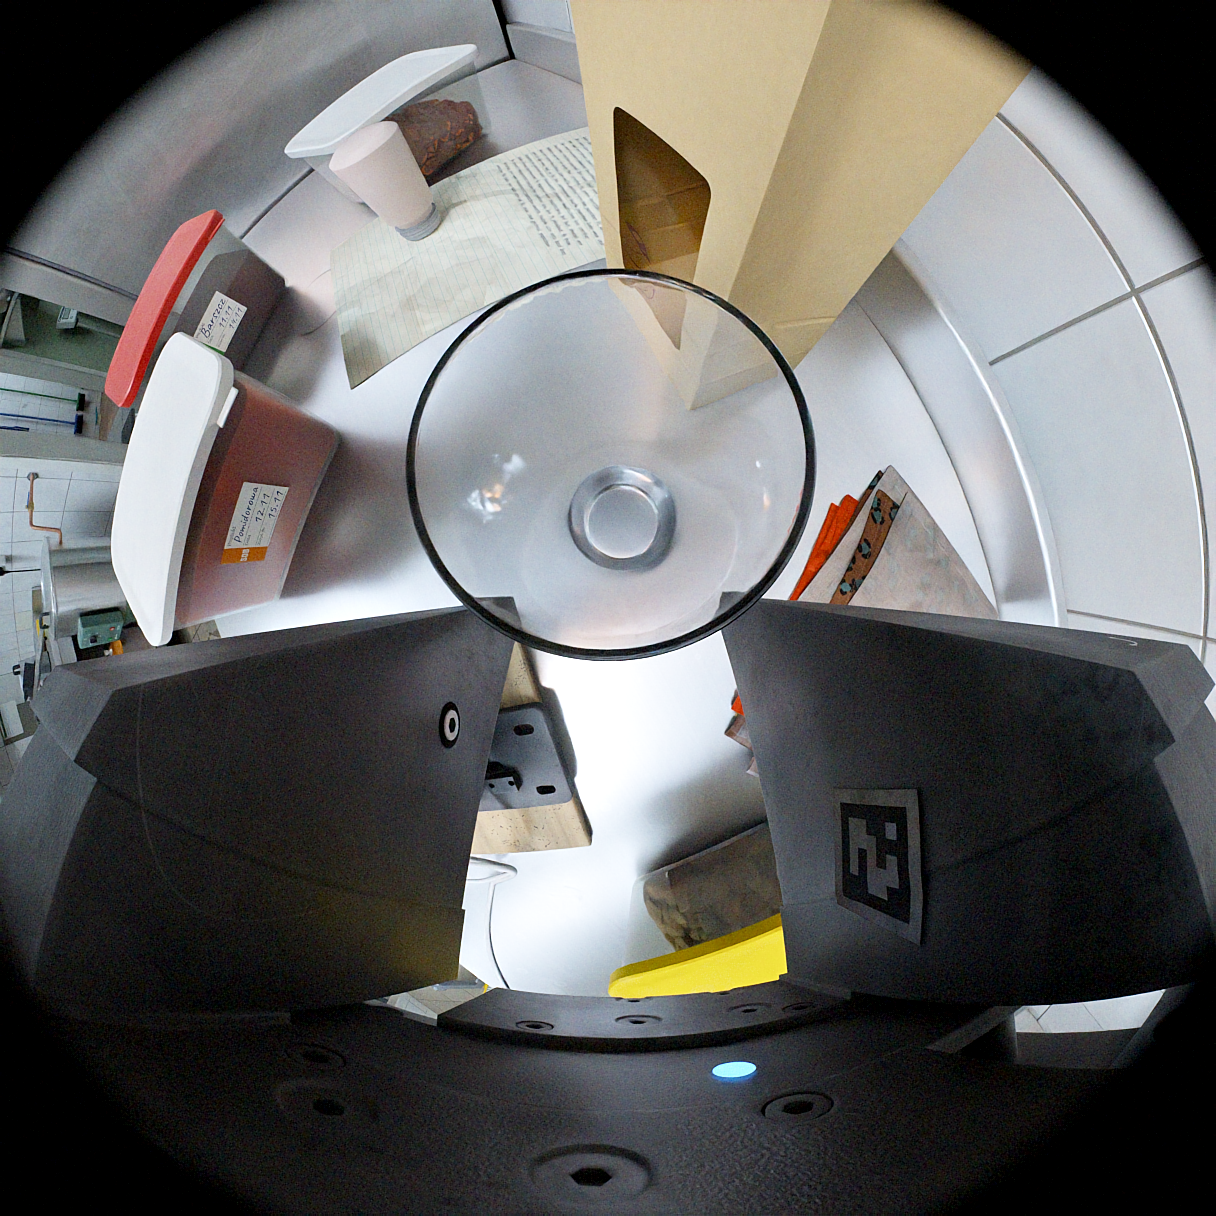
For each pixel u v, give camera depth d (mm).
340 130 83
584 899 267
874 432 192
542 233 187
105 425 1287
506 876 229
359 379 216
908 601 191
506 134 163
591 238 185
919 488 193
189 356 101
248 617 259
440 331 207
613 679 233
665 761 239
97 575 552
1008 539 164
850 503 200
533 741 223
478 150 169
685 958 150
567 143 164
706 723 232
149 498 119
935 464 189
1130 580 80
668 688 231
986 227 62
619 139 80
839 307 115
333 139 84
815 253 82
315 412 224
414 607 239
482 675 75
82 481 475
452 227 188
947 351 136
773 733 63
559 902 270
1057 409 95
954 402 156
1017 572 166
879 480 195
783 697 60
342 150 83
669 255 180
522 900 274
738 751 233
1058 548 137
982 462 159
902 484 193
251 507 173
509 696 230
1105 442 71
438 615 56
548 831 245
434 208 171
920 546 193
